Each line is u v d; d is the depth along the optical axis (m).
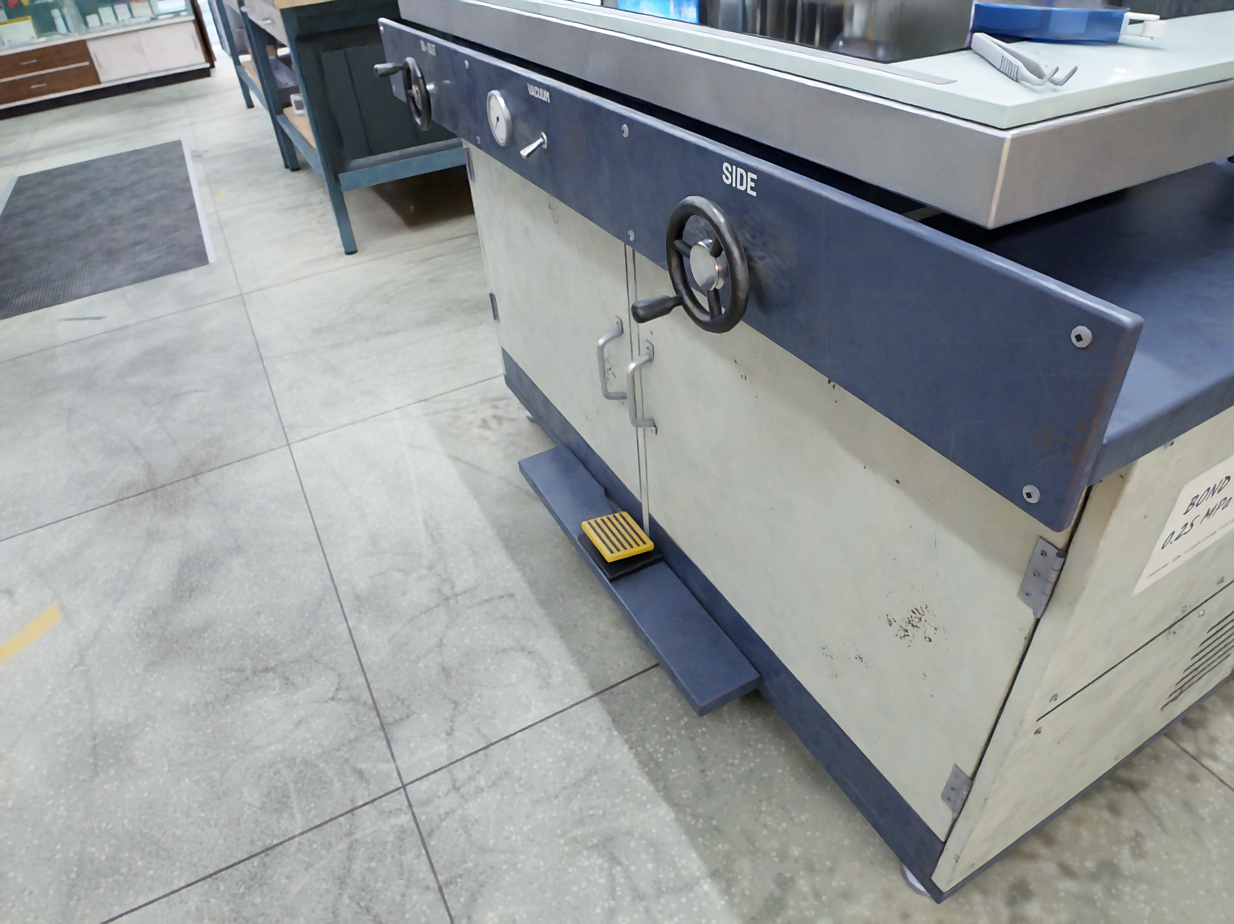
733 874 0.911
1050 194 0.387
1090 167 0.392
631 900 0.895
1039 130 0.359
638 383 1.043
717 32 0.529
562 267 1.147
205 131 4.130
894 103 0.404
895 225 0.411
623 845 0.948
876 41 0.469
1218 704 1.035
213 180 3.352
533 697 1.130
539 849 0.950
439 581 1.328
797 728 0.964
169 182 3.384
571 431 1.378
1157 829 0.908
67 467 1.670
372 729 1.102
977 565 0.584
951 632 0.638
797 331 0.521
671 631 1.069
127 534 1.476
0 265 2.731
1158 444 0.388
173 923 0.894
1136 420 0.366
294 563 1.385
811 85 0.453
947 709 0.676
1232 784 0.943
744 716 1.083
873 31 0.498
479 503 1.486
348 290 2.303
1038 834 0.919
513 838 0.963
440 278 2.325
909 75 0.397
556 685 1.145
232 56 4.322
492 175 1.291
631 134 0.628
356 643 1.230
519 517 1.447
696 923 0.869
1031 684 0.573
